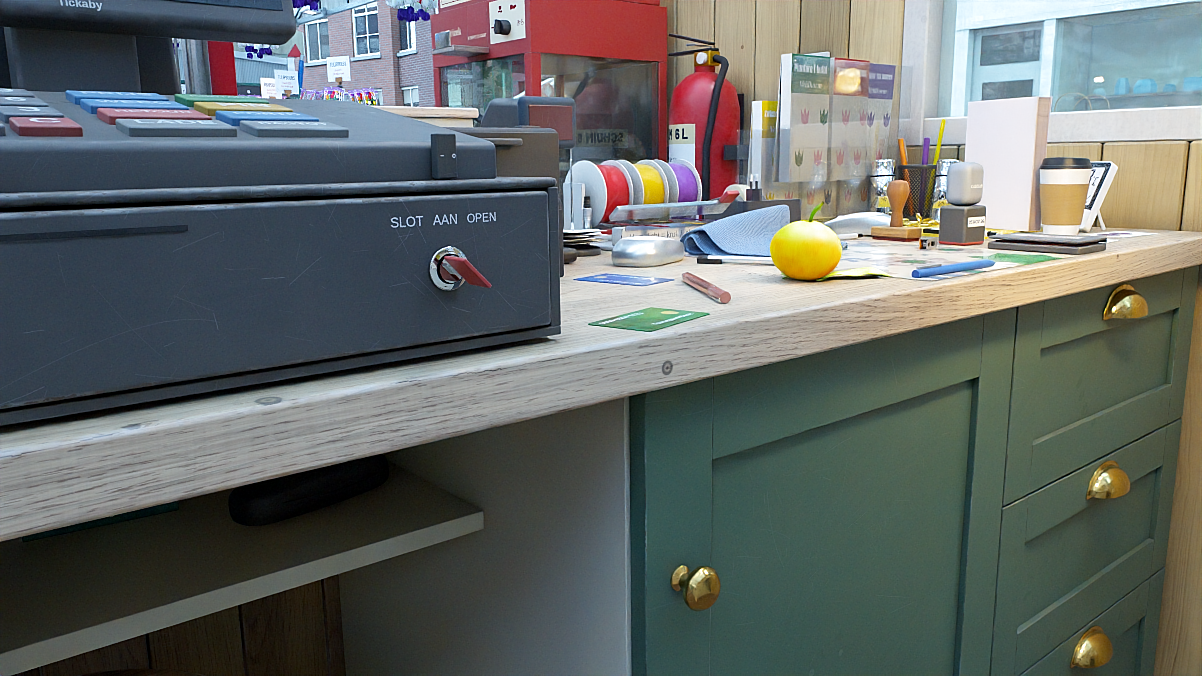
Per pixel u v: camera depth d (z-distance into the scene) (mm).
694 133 1887
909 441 899
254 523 792
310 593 1128
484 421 532
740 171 2002
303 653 1133
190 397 463
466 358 545
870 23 1713
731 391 707
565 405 570
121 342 424
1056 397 1100
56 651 628
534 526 779
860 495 857
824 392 784
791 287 819
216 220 443
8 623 646
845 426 825
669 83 2141
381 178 515
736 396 711
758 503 760
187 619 682
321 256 479
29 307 398
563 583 756
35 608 668
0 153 399
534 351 562
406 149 522
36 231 396
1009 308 926
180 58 11011
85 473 401
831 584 846
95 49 663
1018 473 1045
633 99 2167
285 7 722
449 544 904
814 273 841
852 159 1575
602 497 699
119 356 424
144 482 417
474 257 539
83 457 400
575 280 887
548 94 5846
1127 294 1142
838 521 839
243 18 700
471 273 505
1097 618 1266
